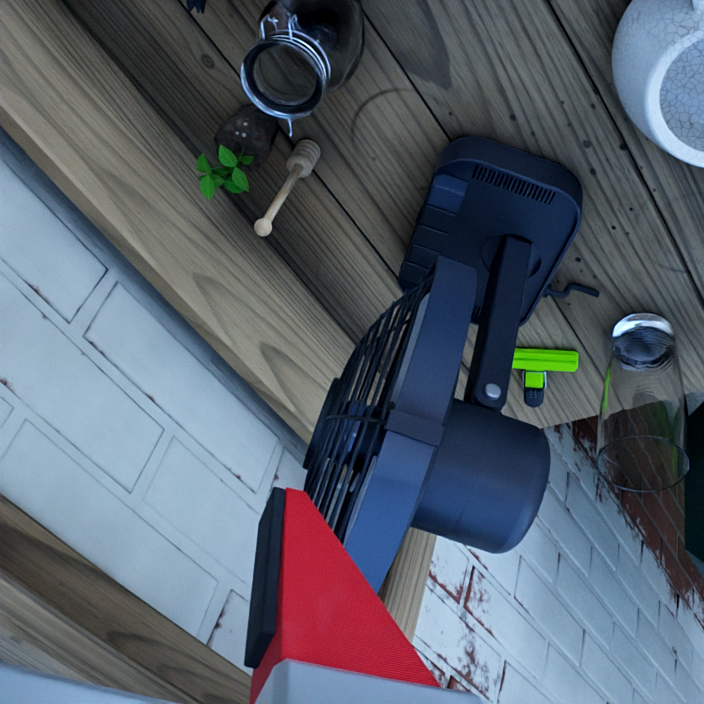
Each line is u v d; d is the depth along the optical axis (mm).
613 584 1292
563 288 647
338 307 733
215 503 650
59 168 535
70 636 280
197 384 668
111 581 480
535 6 489
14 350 538
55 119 539
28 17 540
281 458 730
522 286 549
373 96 568
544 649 1041
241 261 659
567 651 1090
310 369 694
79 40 575
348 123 590
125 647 474
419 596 684
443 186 547
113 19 575
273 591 104
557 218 557
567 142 552
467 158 539
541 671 1019
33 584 438
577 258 619
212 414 672
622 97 460
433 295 383
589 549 1241
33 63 535
